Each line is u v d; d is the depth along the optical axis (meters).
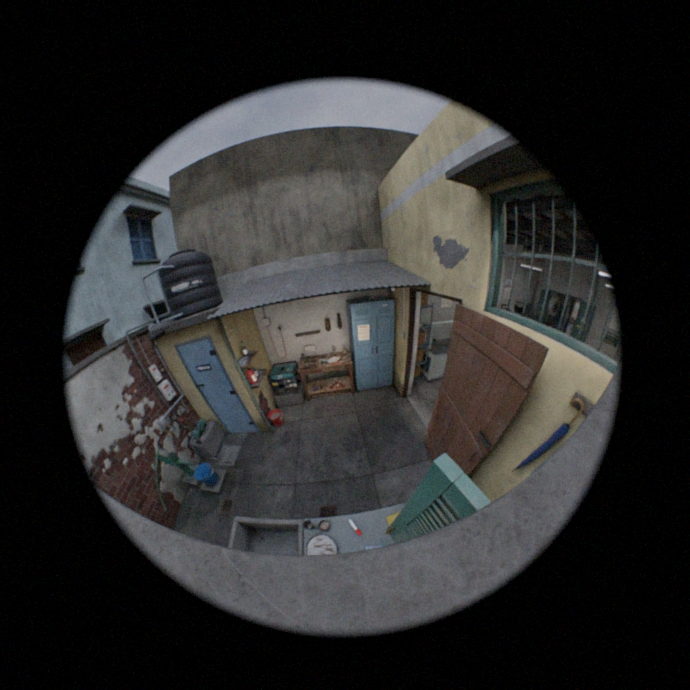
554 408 0.534
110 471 0.640
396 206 1.864
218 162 1.527
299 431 2.716
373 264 2.563
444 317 3.347
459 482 0.173
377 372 3.243
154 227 2.720
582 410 0.341
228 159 1.547
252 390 2.467
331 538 0.862
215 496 1.630
